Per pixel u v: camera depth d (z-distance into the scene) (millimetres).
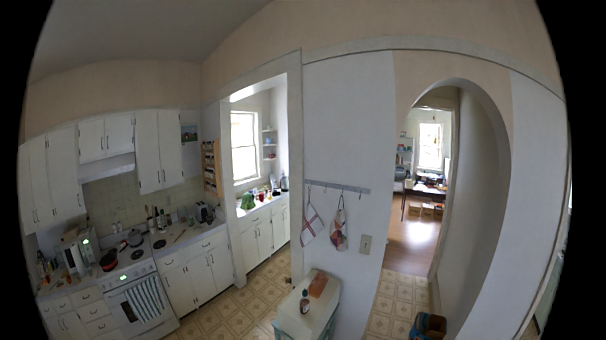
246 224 2235
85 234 576
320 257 1137
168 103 1640
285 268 2570
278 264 2663
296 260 1260
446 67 492
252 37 1253
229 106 1802
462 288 790
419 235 2919
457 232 1209
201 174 2178
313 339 730
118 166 931
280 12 1036
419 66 588
